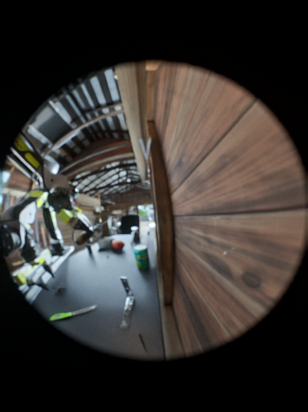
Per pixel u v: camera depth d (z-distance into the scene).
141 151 0.489
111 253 0.443
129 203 7.739
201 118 0.064
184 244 0.271
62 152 0.743
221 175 0.088
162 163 0.471
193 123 0.091
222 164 0.078
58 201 0.125
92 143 1.235
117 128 0.917
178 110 0.104
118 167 1.893
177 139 0.195
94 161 1.177
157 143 0.490
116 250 0.502
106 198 6.649
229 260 0.071
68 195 0.168
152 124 0.525
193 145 0.131
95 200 3.212
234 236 0.072
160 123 0.322
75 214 0.160
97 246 0.545
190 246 0.220
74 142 0.842
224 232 0.093
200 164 0.134
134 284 0.188
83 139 0.940
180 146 0.197
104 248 0.520
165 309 0.322
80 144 1.022
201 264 0.148
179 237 0.329
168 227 0.437
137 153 0.503
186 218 0.251
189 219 0.229
